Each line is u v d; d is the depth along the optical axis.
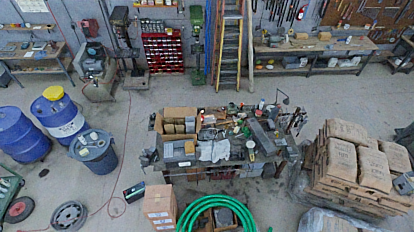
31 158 3.834
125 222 3.421
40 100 3.695
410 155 4.243
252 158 3.294
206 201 3.257
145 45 4.993
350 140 3.307
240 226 3.459
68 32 4.882
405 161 3.234
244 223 3.111
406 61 6.027
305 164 3.820
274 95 5.453
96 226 3.367
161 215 2.804
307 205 3.722
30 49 4.766
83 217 3.383
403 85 5.959
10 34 4.779
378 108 5.331
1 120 3.390
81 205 3.363
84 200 3.608
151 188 2.836
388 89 5.818
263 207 3.666
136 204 3.604
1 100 4.925
